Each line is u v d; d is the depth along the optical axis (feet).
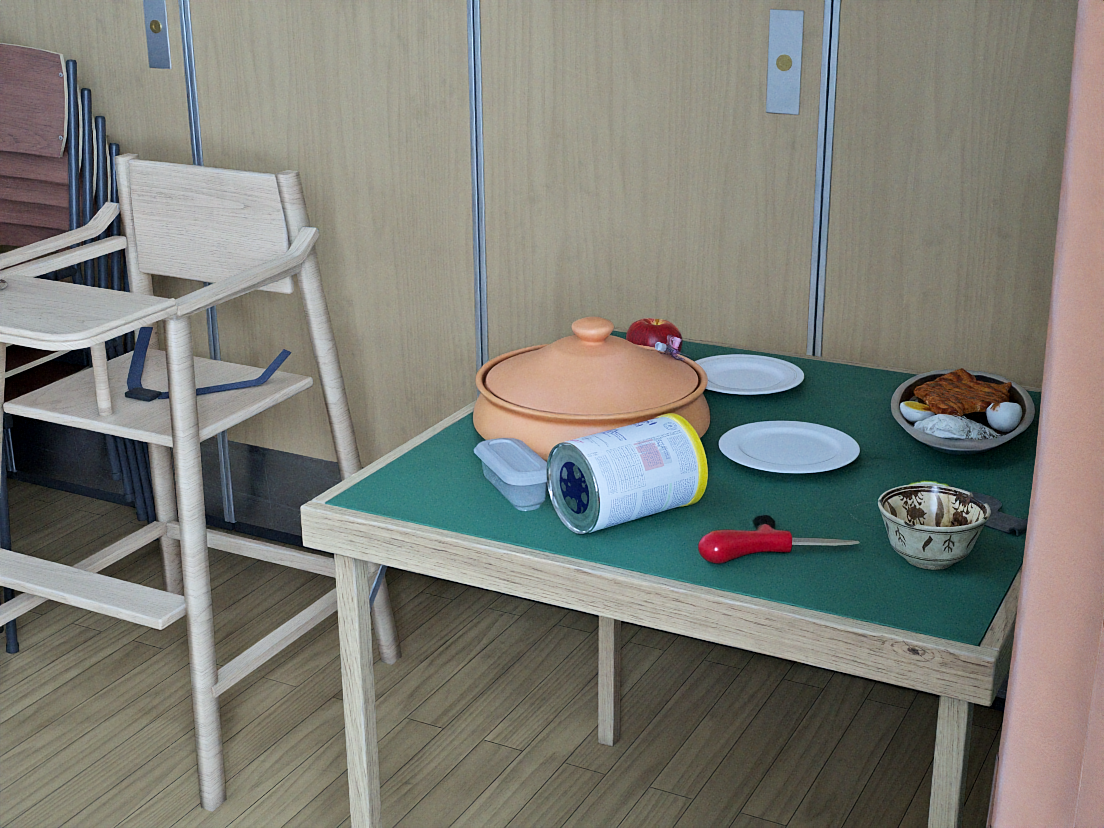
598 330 5.952
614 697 8.117
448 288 9.286
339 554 5.544
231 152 9.728
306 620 8.274
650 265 8.607
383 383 9.743
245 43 9.415
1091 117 1.250
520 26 8.517
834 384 6.758
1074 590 1.343
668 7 8.084
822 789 7.834
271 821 7.610
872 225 7.942
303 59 9.254
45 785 7.917
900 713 8.511
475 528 5.361
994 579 4.962
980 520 4.919
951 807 4.790
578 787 7.866
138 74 9.880
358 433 9.965
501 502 5.572
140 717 8.529
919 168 7.736
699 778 7.934
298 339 9.952
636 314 8.745
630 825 7.558
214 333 10.258
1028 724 1.427
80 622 9.580
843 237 8.034
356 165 9.317
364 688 5.830
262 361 10.153
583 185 8.645
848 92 7.783
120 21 9.813
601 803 7.733
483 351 9.299
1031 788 1.434
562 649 9.215
